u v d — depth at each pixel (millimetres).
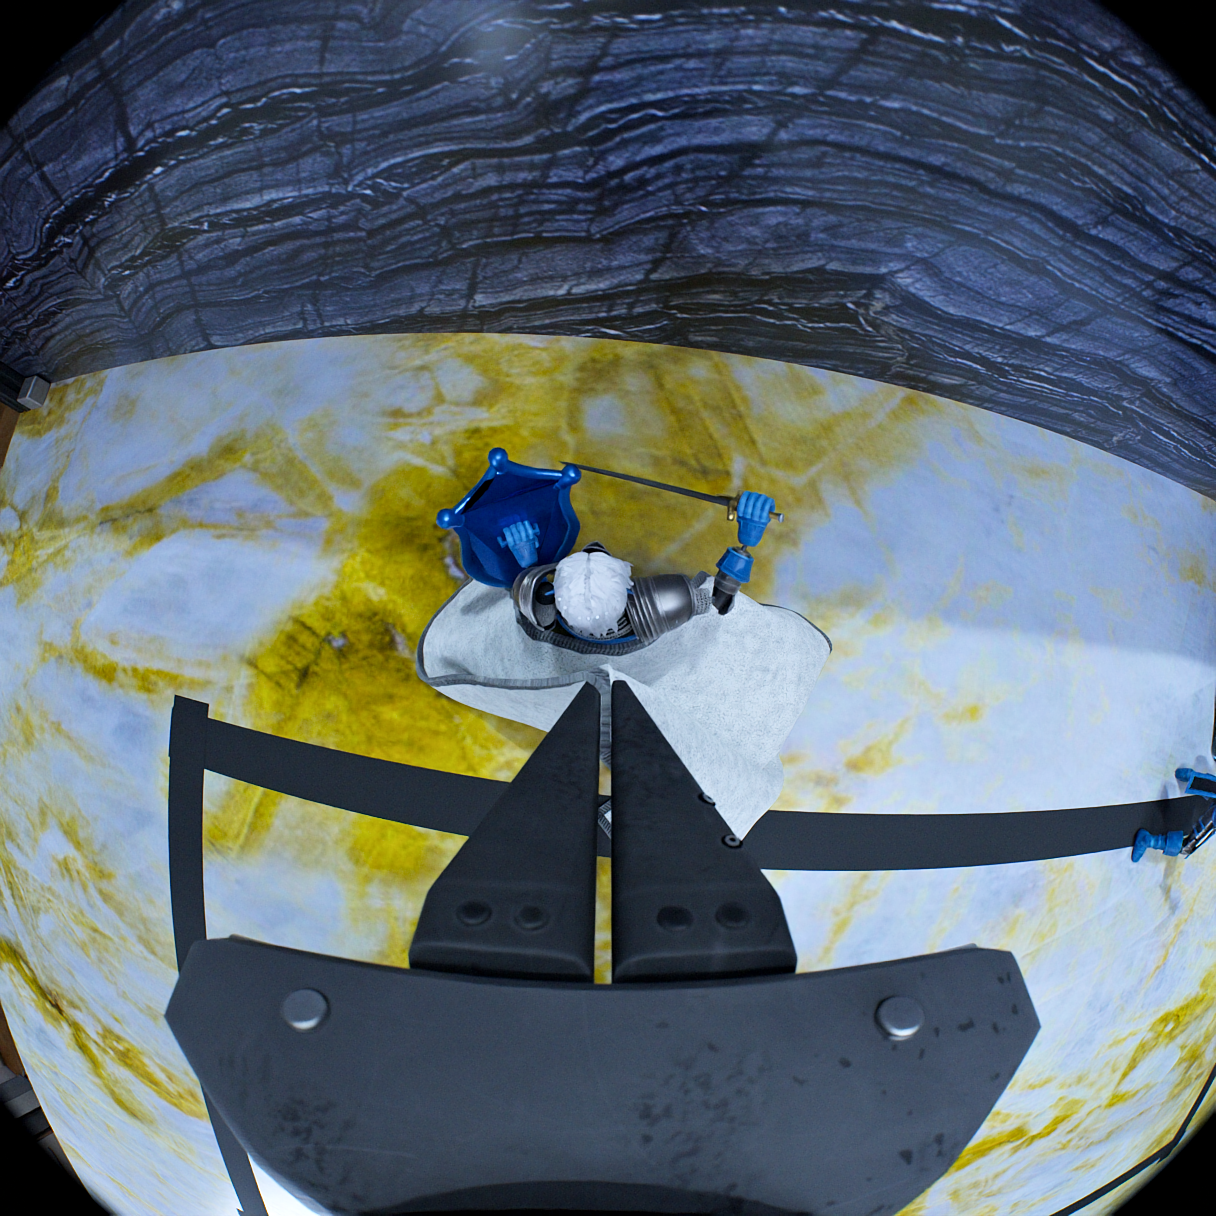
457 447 331
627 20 123
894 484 323
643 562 318
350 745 305
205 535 327
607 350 339
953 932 280
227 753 304
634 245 252
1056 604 310
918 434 328
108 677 313
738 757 238
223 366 348
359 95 152
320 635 315
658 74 147
